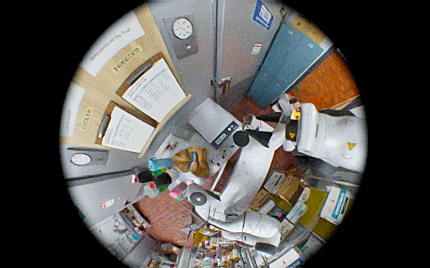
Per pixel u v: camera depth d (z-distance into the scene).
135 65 0.067
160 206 1.214
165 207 1.220
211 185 1.364
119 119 0.131
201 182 0.543
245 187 0.608
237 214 0.464
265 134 0.146
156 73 0.154
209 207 0.254
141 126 0.261
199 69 0.317
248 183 0.614
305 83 0.859
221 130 0.523
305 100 1.336
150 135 0.343
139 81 0.123
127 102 0.137
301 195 0.347
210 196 0.282
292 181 0.616
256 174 0.626
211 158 0.572
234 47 0.214
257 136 0.162
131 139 0.235
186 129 0.608
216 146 0.522
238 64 0.410
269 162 0.640
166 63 0.148
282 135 0.109
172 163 0.566
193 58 0.219
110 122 0.095
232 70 0.454
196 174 0.532
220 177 1.390
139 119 0.231
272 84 0.850
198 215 0.221
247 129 0.215
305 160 0.987
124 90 0.094
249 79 0.863
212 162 0.567
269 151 0.657
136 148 0.290
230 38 0.140
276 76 0.648
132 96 0.137
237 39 0.152
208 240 0.553
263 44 0.215
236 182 0.620
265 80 0.899
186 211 1.229
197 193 0.249
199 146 0.586
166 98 0.291
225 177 1.389
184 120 0.620
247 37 0.140
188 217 1.107
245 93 1.352
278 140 0.114
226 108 1.252
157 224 1.008
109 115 0.081
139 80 0.120
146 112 0.245
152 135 0.351
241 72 0.560
